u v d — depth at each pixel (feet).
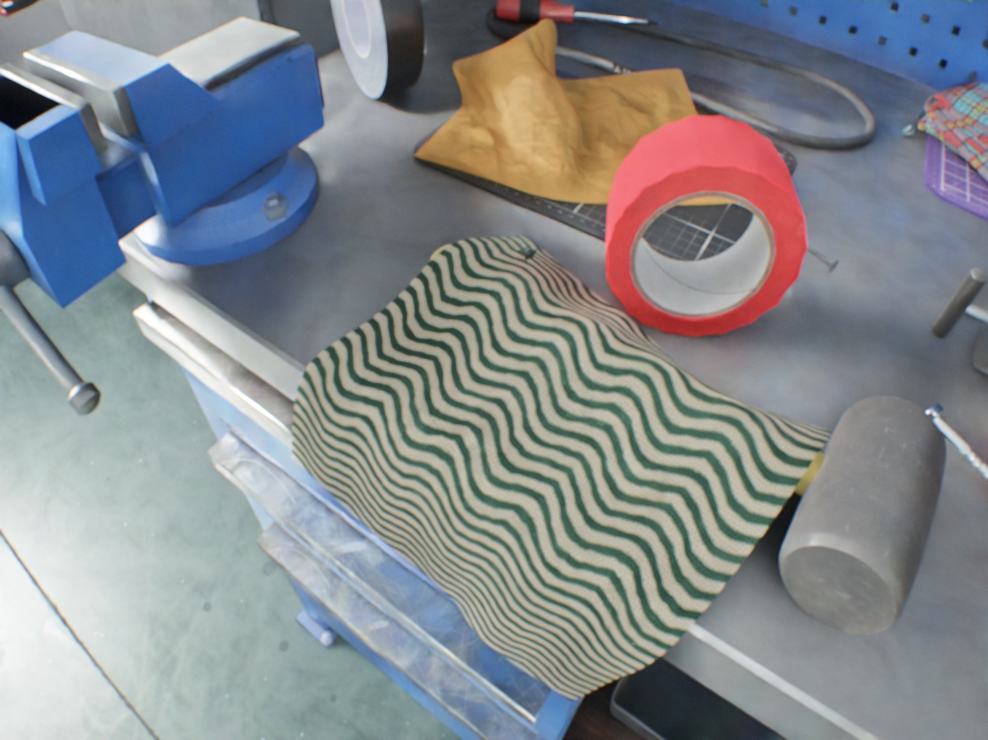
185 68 1.286
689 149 1.014
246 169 1.396
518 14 2.255
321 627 3.624
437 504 1.085
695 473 0.958
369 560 1.771
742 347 1.220
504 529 1.004
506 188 1.561
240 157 1.367
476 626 1.248
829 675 0.817
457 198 1.551
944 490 1.002
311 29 2.280
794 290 1.331
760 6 2.308
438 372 1.141
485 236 1.451
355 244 1.432
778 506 0.893
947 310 1.180
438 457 1.053
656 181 1.014
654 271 1.253
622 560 0.921
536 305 1.158
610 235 1.111
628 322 1.242
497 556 1.045
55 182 0.974
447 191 1.571
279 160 1.474
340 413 1.152
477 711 2.062
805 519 0.826
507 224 1.480
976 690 0.785
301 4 2.188
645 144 1.106
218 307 1.298
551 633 1.066
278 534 2.482
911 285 1.350
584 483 1.001
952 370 1.181
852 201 1.564
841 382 1.161
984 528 0.952
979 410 1.114
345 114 1.840
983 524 0.957
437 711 2.868
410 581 1.731
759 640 0.853
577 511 0.971
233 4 2.111
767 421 0.962
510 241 1.375
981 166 1.647
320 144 1.727
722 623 0.871
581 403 1.069
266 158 1.434
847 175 1.647
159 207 1.252
